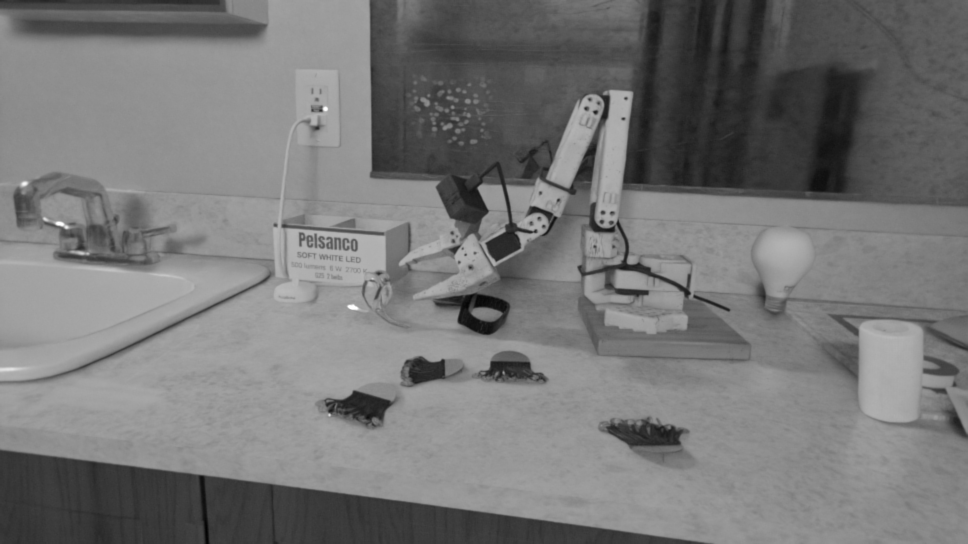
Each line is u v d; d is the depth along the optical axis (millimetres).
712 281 897
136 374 573
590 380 589
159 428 479
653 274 676
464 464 442
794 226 880
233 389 548
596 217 666
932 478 445
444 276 946
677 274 686
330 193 988
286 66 955
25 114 1049
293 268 900
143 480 491
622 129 649
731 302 857
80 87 1022
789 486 428
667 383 588
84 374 570
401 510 457
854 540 383
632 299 706
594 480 427
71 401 518
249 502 479
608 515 407
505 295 856
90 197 885
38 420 487
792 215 877
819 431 506
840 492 424
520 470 436
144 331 655
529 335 704
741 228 874
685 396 561
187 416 498
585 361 634
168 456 457
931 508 410
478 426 496
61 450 473
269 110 975
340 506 466
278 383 562
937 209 844
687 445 477
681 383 589
